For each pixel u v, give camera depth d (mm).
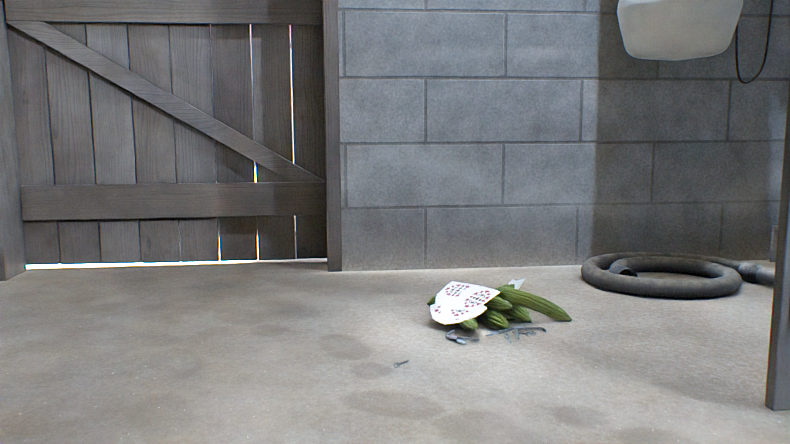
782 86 2236
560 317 1584
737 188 2268
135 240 2223
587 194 2214
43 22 2080
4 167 2052
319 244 2292
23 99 2125
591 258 2098
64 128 2150
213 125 2178
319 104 2227
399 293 1871
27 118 2134
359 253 2157
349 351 1386
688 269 2069
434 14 2079
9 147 2088
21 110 2129
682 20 1819
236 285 1976
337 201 2126
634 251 2259
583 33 2138
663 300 1781
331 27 2051
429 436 1002
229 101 2195
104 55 2133
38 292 1902
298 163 2247
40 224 2183
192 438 999
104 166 2180
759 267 1951
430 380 1224
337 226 2137
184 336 1492
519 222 2201
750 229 2294
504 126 2152
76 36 2116
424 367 1291
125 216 2188
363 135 2107
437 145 2137
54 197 2155
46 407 1113
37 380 1234
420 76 2101
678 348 1395
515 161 2172
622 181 2221
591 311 1678
